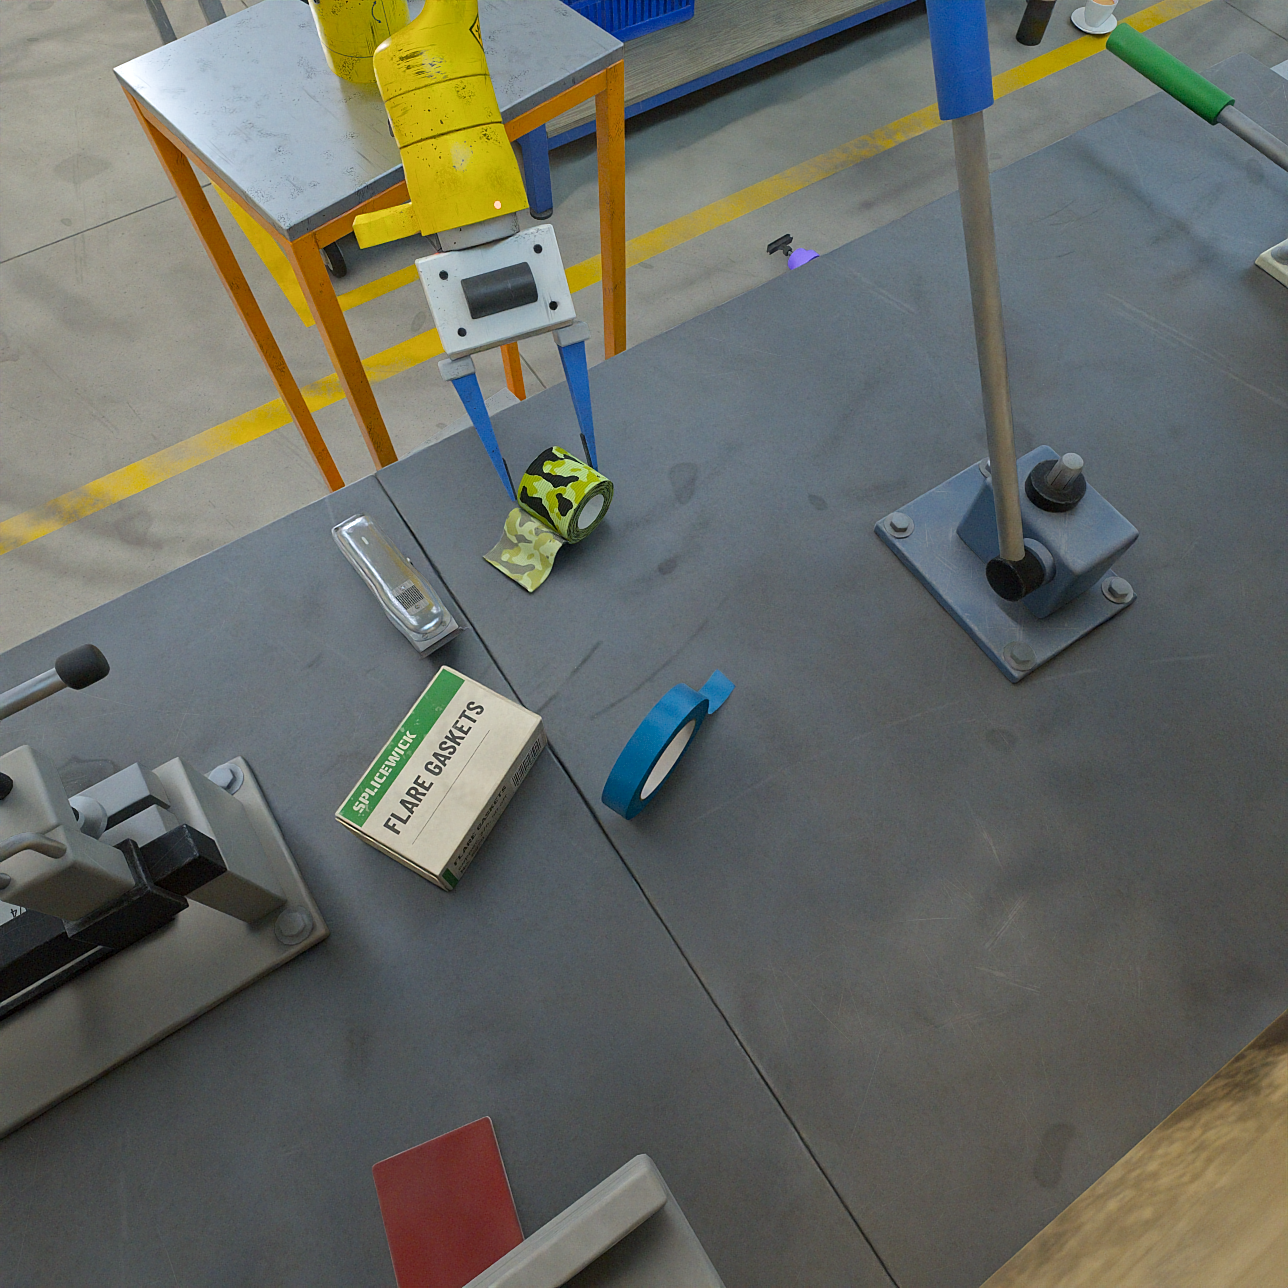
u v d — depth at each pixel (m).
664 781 0.609
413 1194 0.498
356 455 1.844
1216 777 0.620
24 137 2.269
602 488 0.669
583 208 2.178
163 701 0.635
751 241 2.134
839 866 0.590
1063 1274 0.440
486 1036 0.542
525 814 0.603
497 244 0.601
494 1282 0.131
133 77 0.897
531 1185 0.509
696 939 0.569
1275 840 0.601
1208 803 0.612
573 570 0.687
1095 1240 0.449
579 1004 0.551
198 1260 0.491
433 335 1.991
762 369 0.778
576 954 0.564
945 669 0.654
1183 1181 0.445
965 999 0.555
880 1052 0.541
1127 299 0.820
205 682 0.642
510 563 0.688
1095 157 0.907
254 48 0.920
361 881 0.582
